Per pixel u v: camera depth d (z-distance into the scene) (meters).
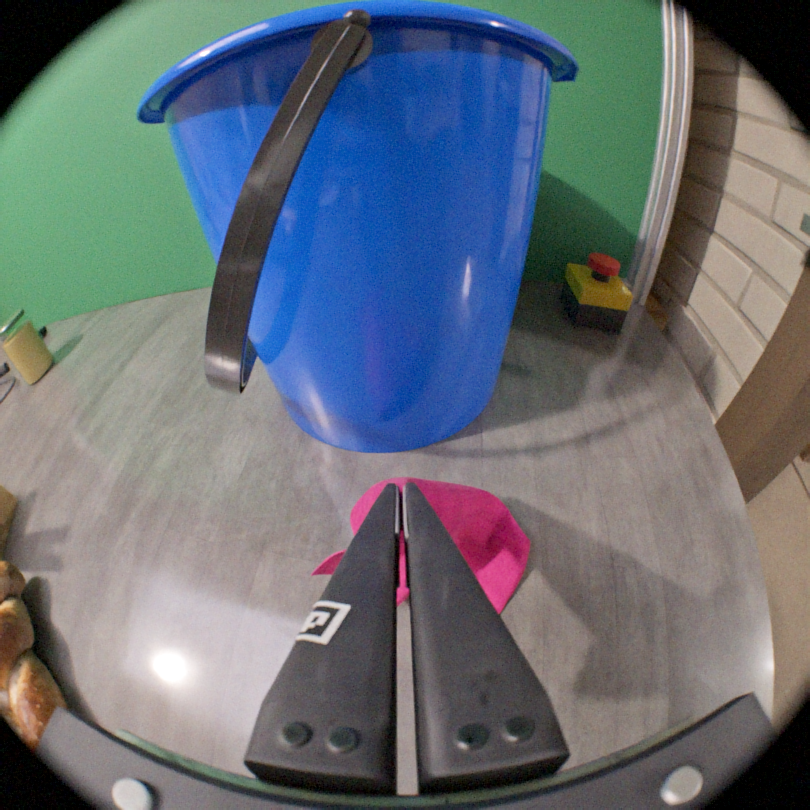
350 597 0.069
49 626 0.151
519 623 0.176
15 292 0.513
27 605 0.157
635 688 0.131
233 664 0.162
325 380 0.207
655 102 0.205
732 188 0.258
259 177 0.079
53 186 0.317
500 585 0.187
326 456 0.268
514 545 0.193
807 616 0.503
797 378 0.205
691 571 0.173
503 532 0.201
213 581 0.200
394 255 0.141
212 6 0.152
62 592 0.176
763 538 0.826
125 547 0.213
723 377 0.362
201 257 0.469
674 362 0.320
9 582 0.136
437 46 0.072
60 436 0.304
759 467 0.312
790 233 0.174
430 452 0.265
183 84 0.076
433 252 0.144
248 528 0.228
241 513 0.237
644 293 0.386
